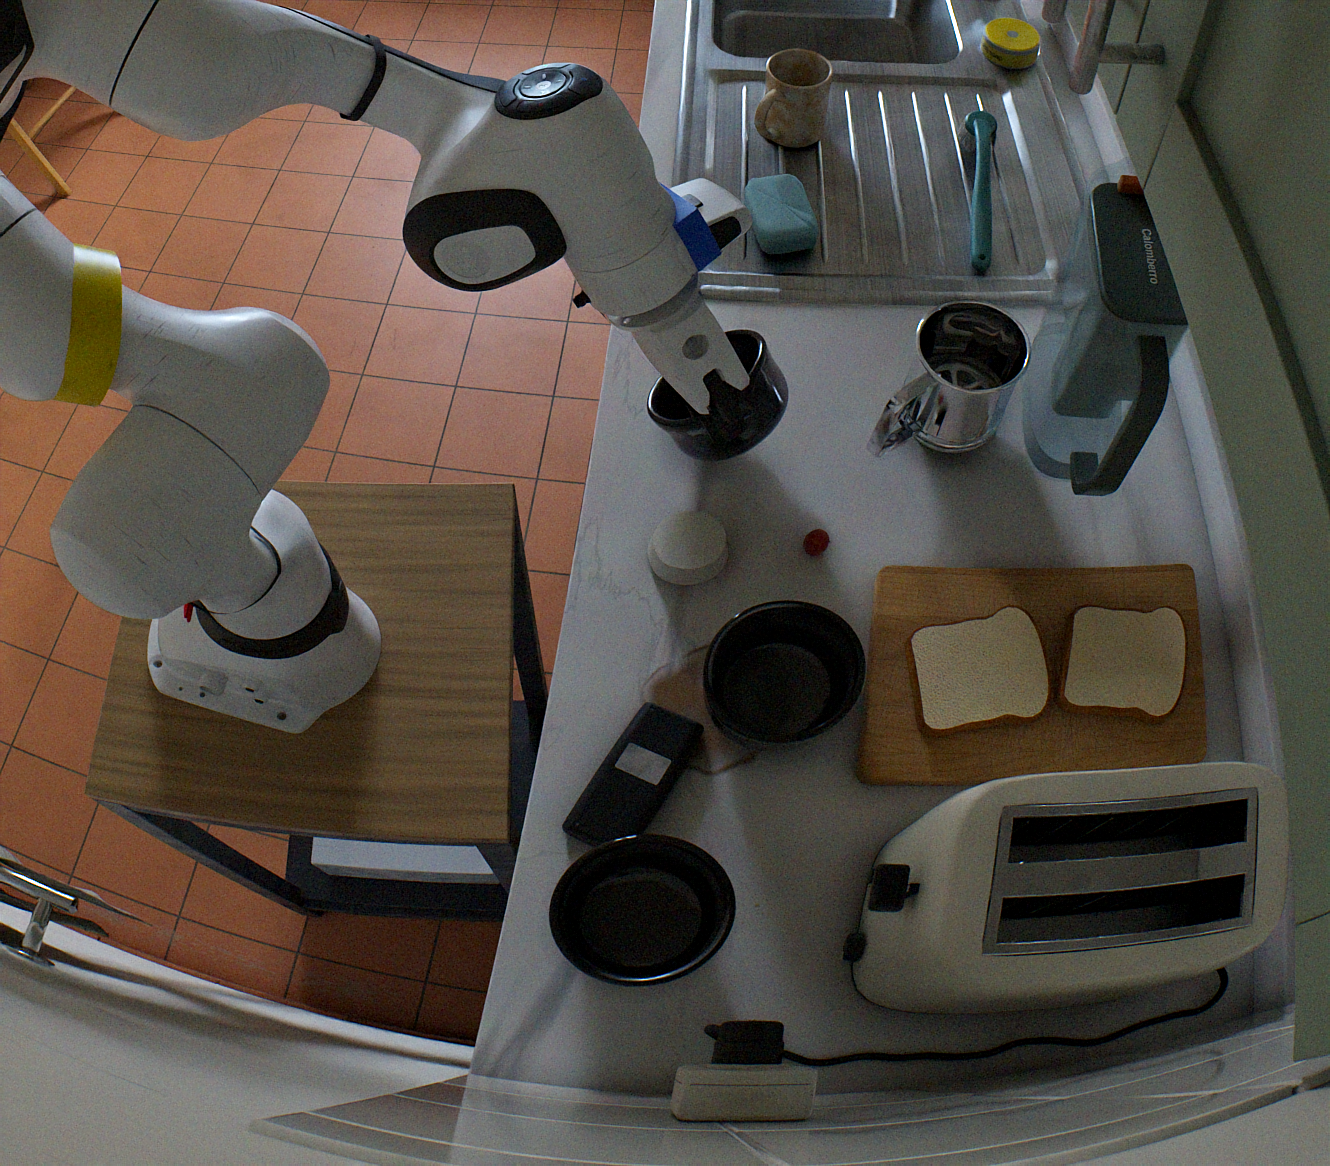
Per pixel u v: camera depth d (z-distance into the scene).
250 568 0.631
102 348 0.605
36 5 0.635
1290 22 0.314
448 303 2.243
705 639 0.737
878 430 0.813
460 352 2.124
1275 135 0.321
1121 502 0.776
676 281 0.717
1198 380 0.818
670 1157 0.171
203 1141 0.118
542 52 3.012
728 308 1.043
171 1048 0.250
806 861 0.557
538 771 0.647
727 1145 0.194
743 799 0.610
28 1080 0.117
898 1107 0.271
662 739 0.647
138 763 0.711
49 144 2.782
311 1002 0.983
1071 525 0.768
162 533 0.561
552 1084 0.414
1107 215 0.766
